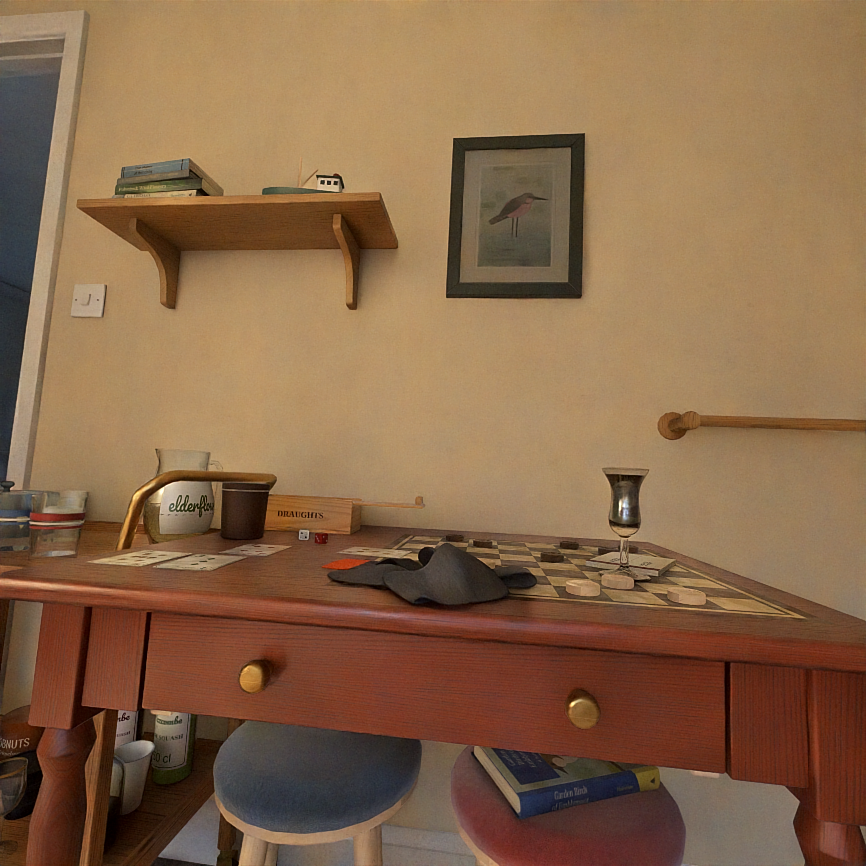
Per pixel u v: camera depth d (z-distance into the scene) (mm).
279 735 666
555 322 1032
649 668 388
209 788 859
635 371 1002
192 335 1127
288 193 995
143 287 1154
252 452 1080
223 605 395
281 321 1104
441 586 419
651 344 1004
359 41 1155
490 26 1120
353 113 1137
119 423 1125
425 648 410
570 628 363
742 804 899
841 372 956
